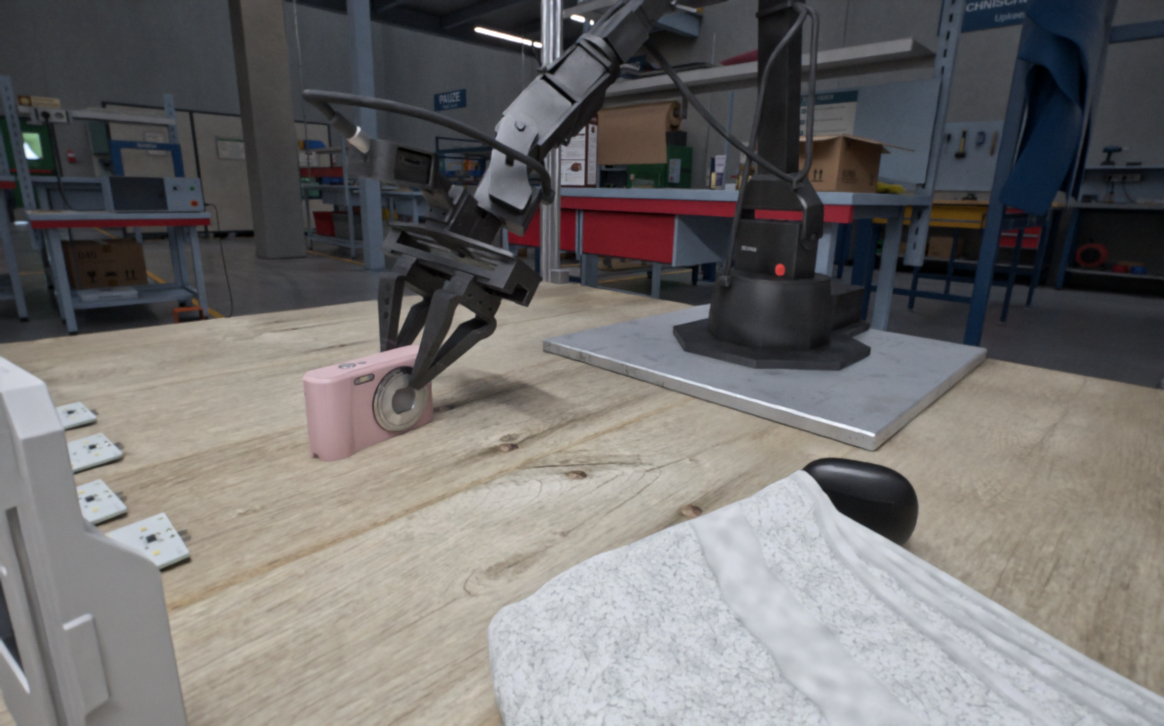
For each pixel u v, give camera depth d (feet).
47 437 0.477
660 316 2.646
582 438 1.427
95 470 1.210
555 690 0.592
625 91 8.635
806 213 1.919
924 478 1.264
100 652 0.530
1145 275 18.766
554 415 1.569
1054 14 4.579
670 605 0.685
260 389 1.713
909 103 6.159
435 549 0.973
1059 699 0.597
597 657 0.612
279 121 22.370
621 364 1.922
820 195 4.874
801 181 1.888
